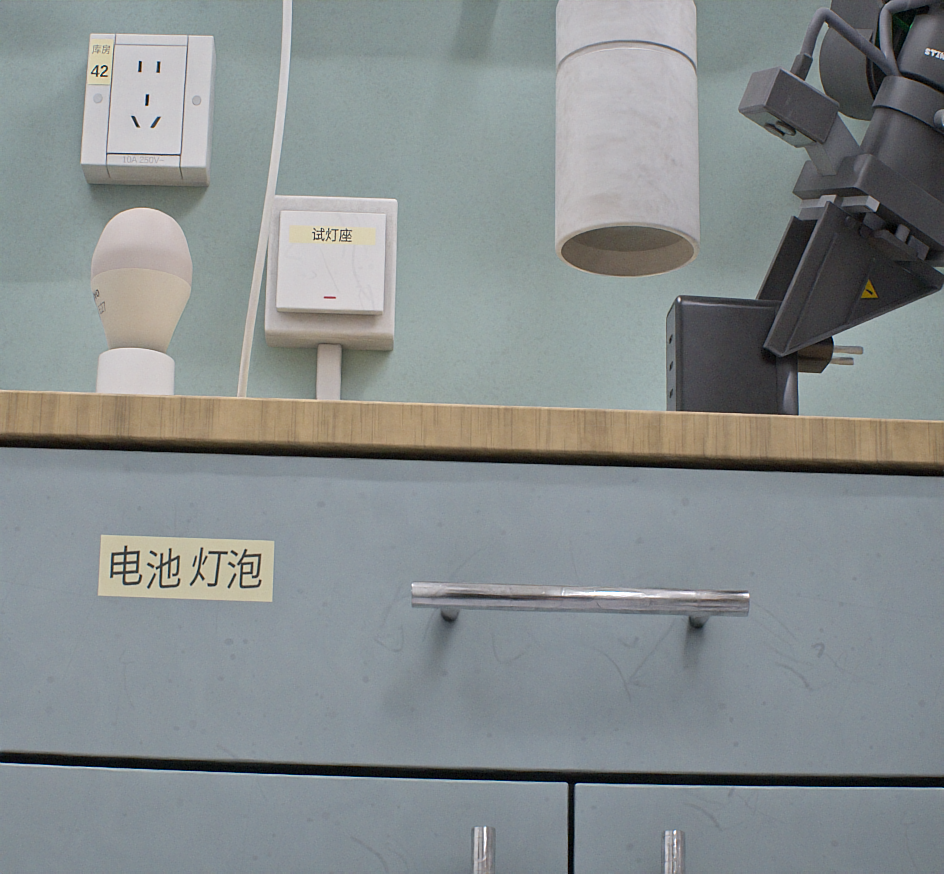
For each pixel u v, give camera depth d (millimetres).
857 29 1237
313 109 1471
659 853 1064
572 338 1440
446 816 1065
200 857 1056
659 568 1098
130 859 1055
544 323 1442
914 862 1067
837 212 1159
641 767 1074
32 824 1057
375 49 1483
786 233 1200
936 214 1143
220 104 1470
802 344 1156
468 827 1064
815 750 1079
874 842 1069
